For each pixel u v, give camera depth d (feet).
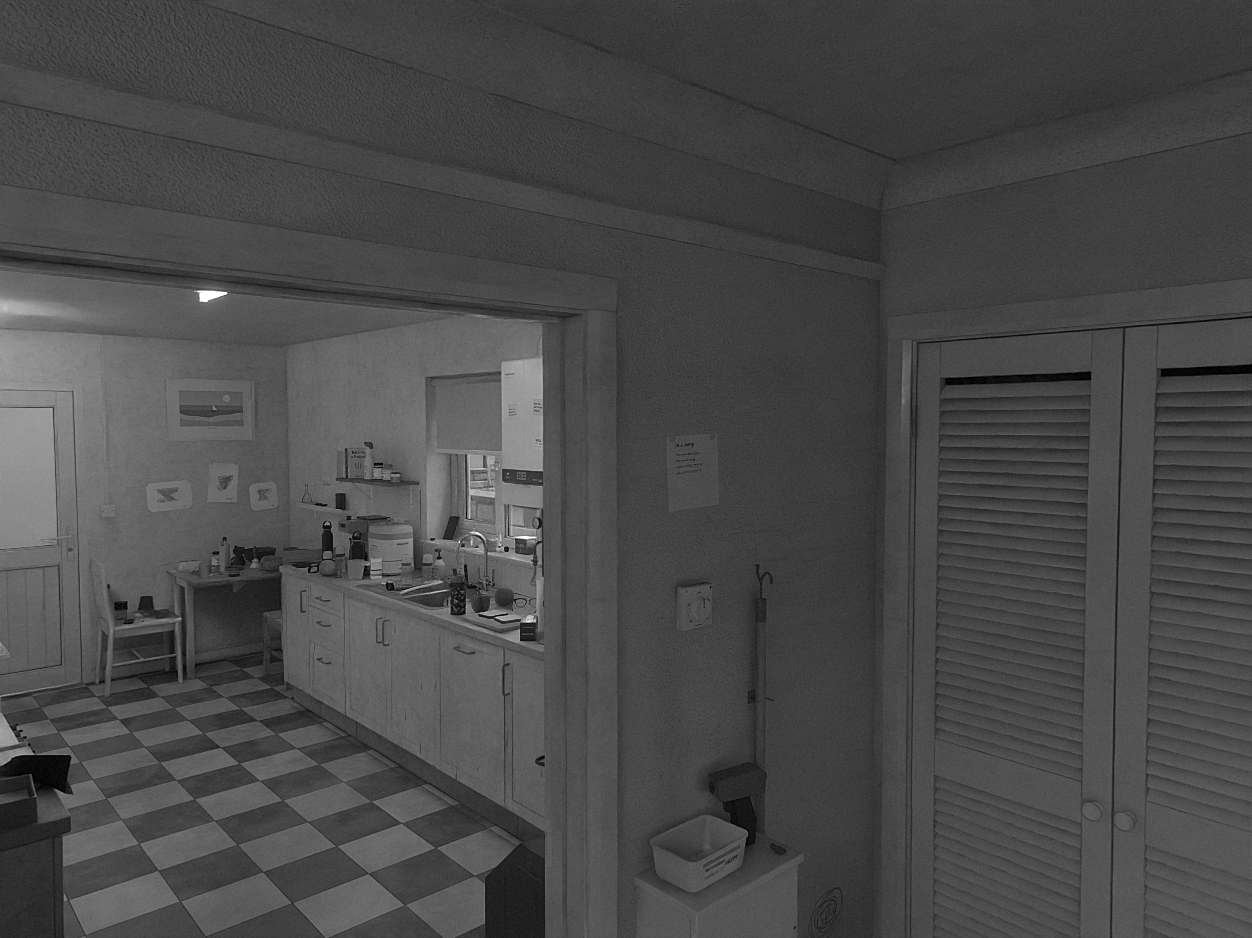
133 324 17.764
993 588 6.527
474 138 4.482
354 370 19.662
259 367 22.189
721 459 5.870
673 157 5.455
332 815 13.147
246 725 17.059
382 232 4.159
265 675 20.340
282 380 22.589
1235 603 5.431
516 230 4.677
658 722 5.553
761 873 5.464
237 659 21.795
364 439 19.412
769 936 5.554
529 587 14.830
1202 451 5.534
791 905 5.702
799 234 6.356
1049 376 6.822
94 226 3.323
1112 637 5.898
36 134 3.238
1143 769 5.793
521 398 13.225
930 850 6.955
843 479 6.858
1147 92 5.340
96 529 19.914
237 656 22.053
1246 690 5.369
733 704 6.049
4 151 3.177
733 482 5.963
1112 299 5.776
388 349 18.406
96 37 3.355
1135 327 5.729
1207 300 5.386
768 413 6.193
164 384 20.737
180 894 11.020
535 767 11.654
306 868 11.609
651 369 5.395
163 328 18.497
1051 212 6.093
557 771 5.275
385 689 14.885
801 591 6.538
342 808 13.380
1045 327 6.115
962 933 6.801
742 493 6.032
